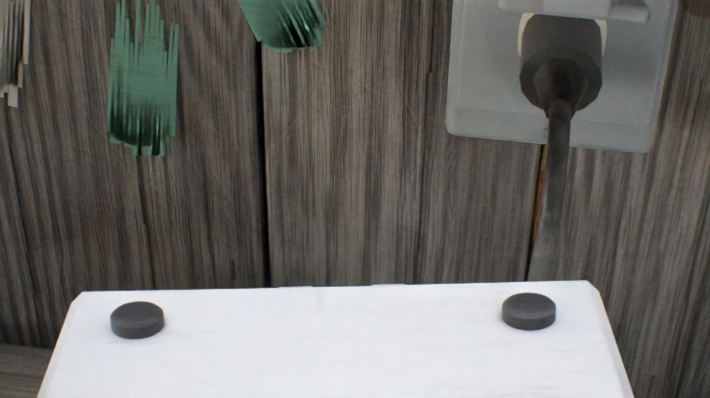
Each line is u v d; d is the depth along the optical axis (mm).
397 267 744
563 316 155
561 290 161
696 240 704
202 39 663
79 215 750
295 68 667
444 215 715
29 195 746
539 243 511
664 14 557
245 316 157
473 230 720
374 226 727
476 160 689
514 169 690
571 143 612
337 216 726
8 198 749
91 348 151
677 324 744
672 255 712
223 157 710
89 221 752
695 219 695
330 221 729
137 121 698
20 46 676
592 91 550
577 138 609
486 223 715
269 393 142
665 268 719
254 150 705
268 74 671
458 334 152
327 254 744
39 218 756
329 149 697
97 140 713
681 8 615
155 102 689
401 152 692
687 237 703
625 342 758
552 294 160
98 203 743
